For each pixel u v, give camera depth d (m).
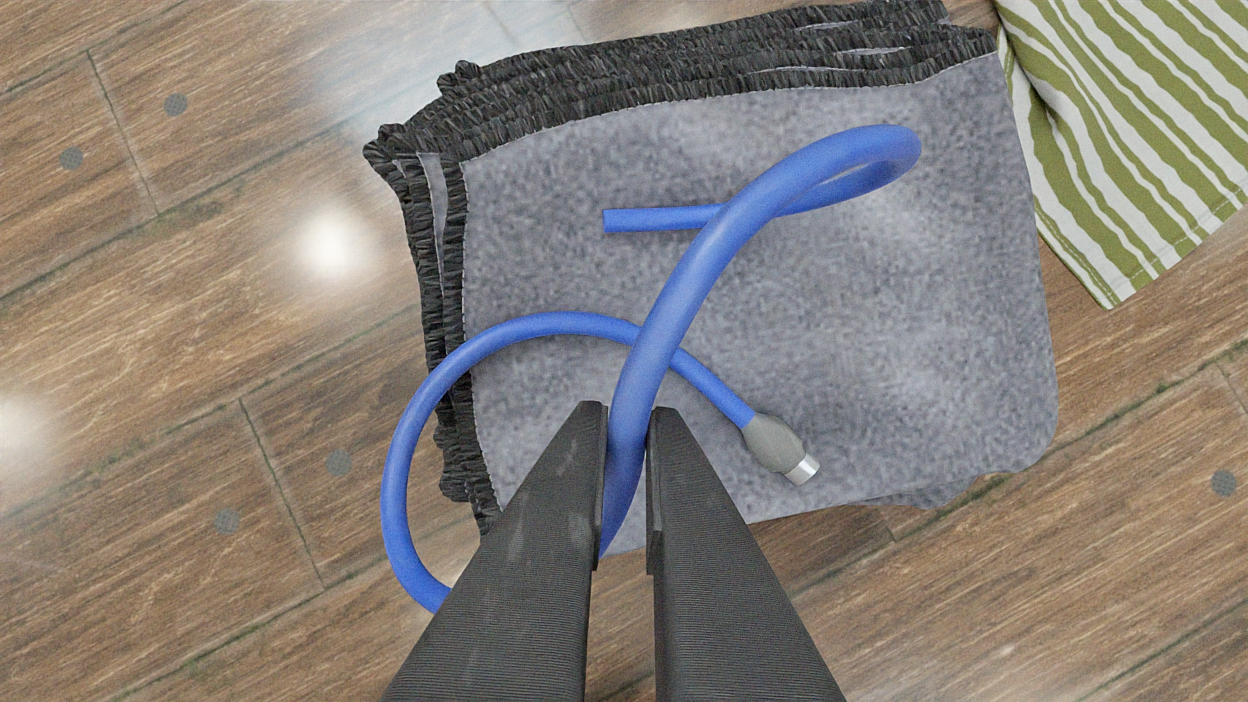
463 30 0.359
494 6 0.361
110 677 0.323
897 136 0.143
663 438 0.128
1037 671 0.318
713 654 0.088
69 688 0.323
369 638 0.324
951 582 0.323
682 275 0.121
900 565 0.324
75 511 0.333
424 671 0.082
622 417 0.126
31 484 0.335
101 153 0.354
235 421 0.337
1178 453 0.328
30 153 0.355
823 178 0.129
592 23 0.359
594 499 0.112
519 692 0.081
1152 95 0.348
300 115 0.355
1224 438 0.329
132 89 0.358
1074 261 0.339
